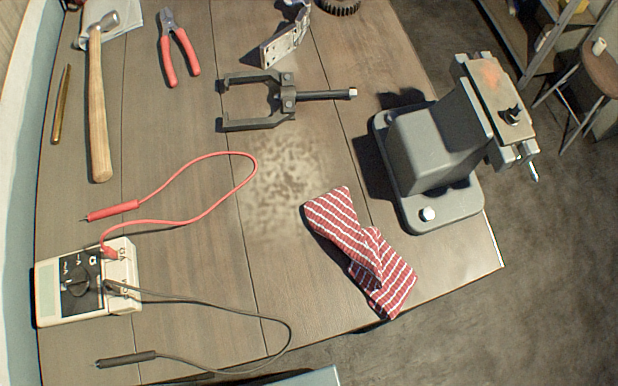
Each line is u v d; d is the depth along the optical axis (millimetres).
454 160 421
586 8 1382
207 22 583
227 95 526
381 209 475
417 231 454
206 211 453
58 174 459
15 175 402
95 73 503
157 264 426
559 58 1699
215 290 421
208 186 470
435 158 425
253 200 468
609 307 1300
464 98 410
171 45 560
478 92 399
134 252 420
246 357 395
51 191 448
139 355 372
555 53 1710
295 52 566
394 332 1239
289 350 403
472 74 406
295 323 414
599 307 1300
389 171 484
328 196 462
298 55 564
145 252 430
